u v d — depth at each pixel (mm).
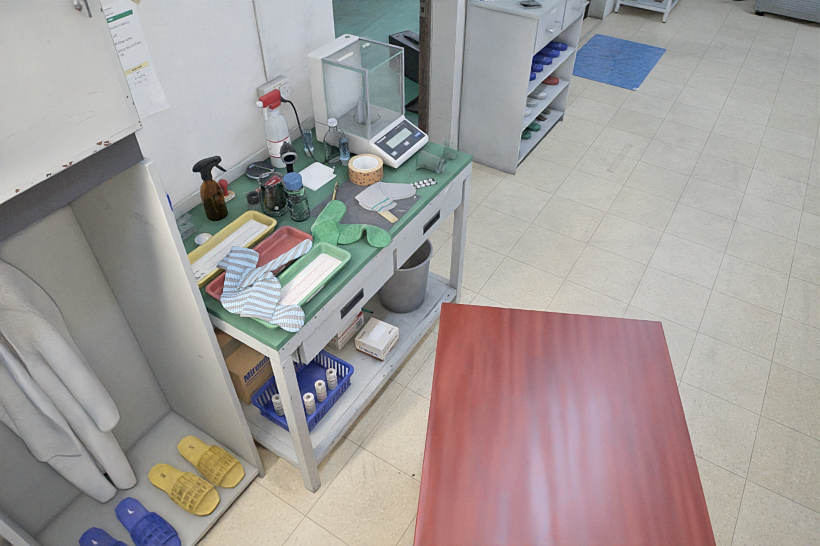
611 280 2649
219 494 1830
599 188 3184
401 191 1810
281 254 1602
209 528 1768
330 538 1798
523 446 1194
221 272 1555
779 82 4192
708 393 2192
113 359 1743
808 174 3297
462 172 1958
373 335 2101
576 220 2975
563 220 2975
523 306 2530
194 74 1621
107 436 1682
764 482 1924
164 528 1705
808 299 2557
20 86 826
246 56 1761
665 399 1277
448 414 1252
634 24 5018
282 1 1800
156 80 1521
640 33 4864
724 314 2492
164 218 1177
